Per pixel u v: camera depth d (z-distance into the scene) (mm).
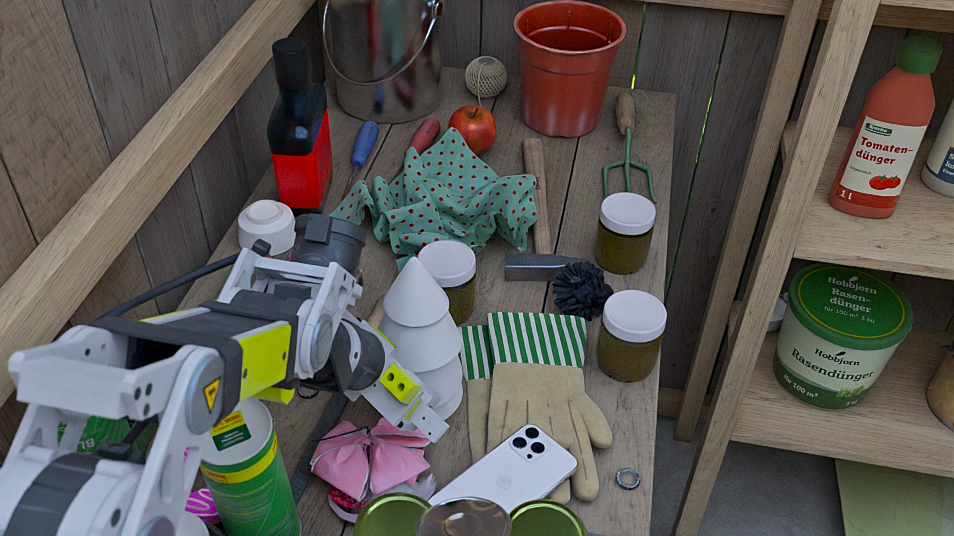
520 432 891
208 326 548
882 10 1333
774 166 1600
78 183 896
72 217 878
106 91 921
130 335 479
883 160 1217
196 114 1050
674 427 2027
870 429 1523
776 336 1686
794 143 1147
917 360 1645
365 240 748
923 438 1510
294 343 604
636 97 1450
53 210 862
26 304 787
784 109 1426
